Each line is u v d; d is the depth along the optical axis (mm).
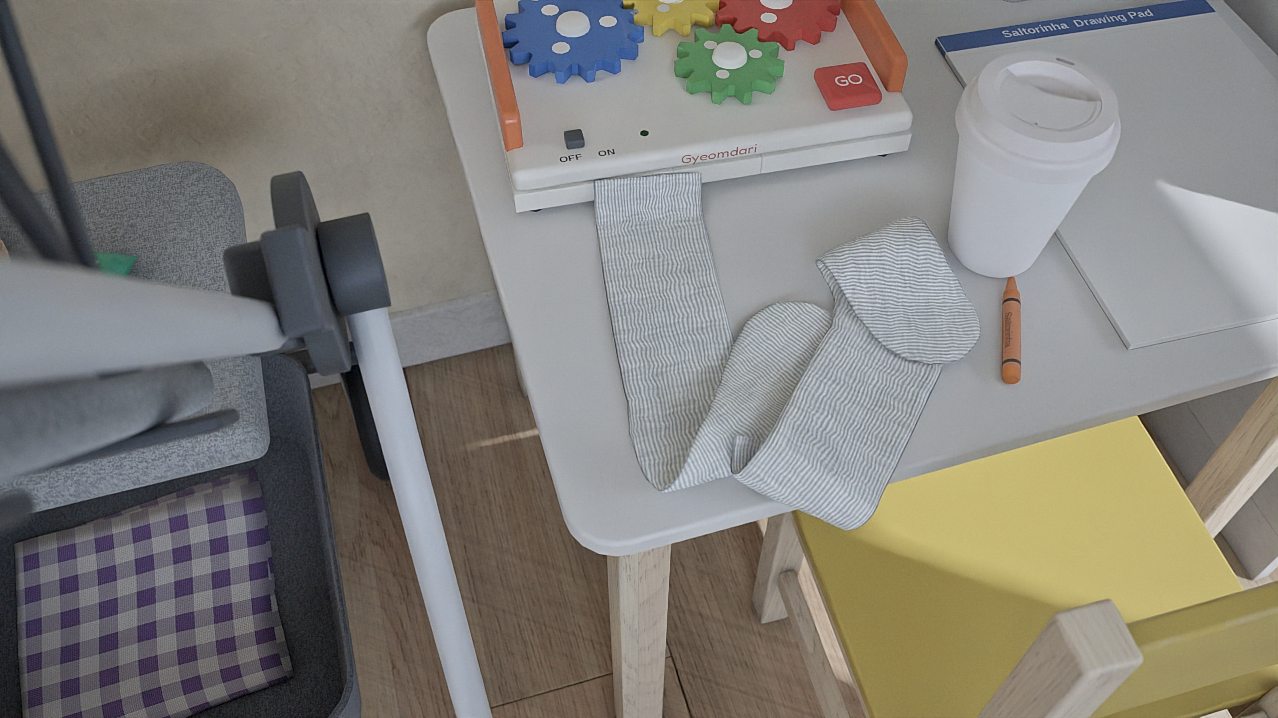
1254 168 752
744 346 659
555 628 1034
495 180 749
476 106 794
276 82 895
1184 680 531
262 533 901
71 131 873
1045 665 476
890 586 779
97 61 833
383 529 1094
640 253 706
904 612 768
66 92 845
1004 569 787
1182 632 470
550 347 666
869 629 760
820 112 732
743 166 734
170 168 721
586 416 636
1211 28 844
